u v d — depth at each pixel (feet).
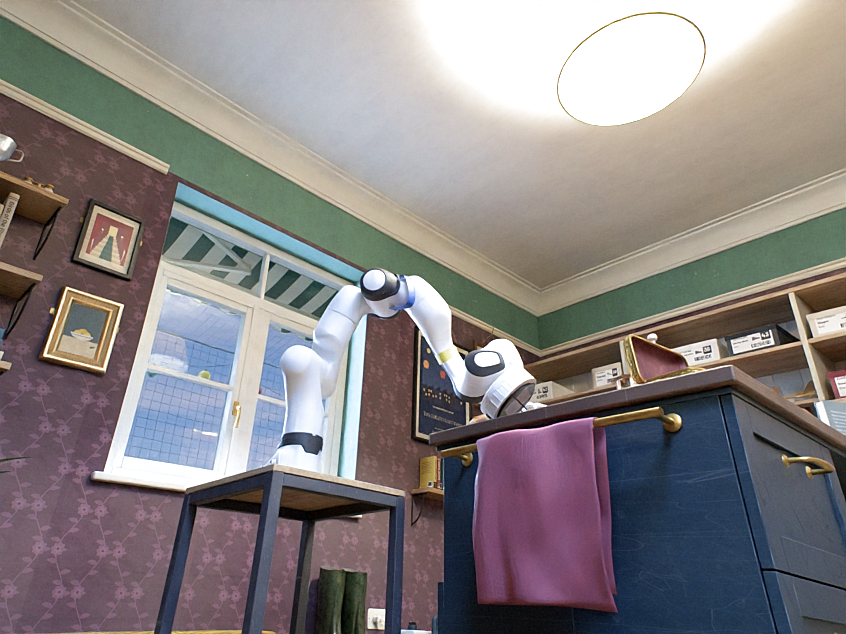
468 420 12.864
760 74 9.735
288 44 9.392
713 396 3.454
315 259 11.692
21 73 8.681
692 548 3.291
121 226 8.879
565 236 13.613
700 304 12.998
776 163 11.466
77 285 8.264
